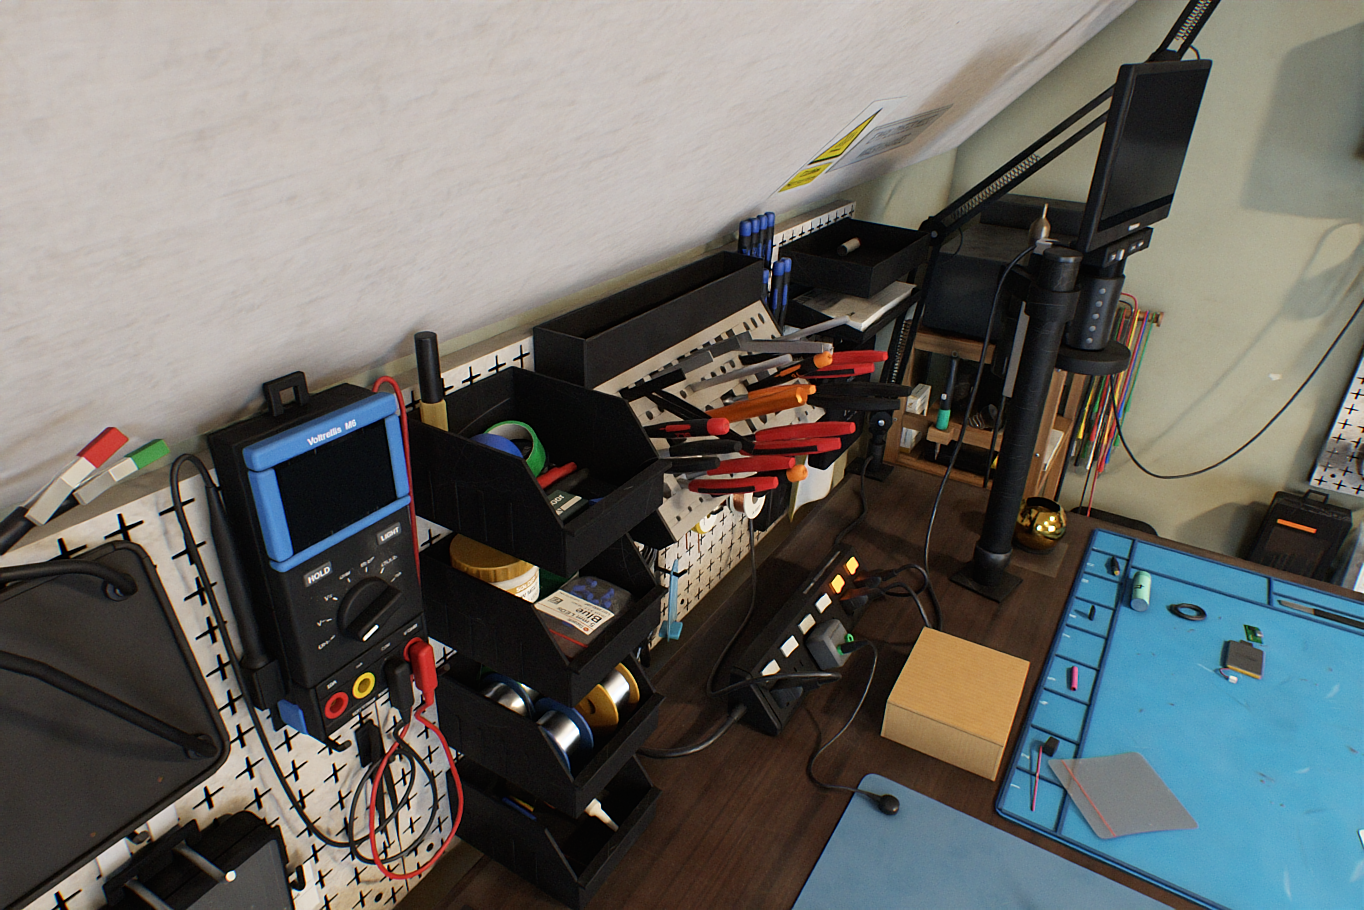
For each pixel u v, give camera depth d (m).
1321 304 1.340
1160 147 0.880
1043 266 0.868
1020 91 1.391
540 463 0.588
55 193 0.231
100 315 0.295
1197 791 0.769
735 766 0.779
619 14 0.337
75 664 0.389
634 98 0.420
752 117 0.573
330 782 0.569
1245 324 1.402
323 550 0.458
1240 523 1.520
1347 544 1.447
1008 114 1.464
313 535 0.451
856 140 0.871
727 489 0.616
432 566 0.575
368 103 0.284
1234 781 0.781
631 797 0.733
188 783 0.429
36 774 0.378
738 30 0.427
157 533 0.421
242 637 0.465
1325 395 1.383
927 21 0.640
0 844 0.368
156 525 0.419
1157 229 1.415
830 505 1.196
